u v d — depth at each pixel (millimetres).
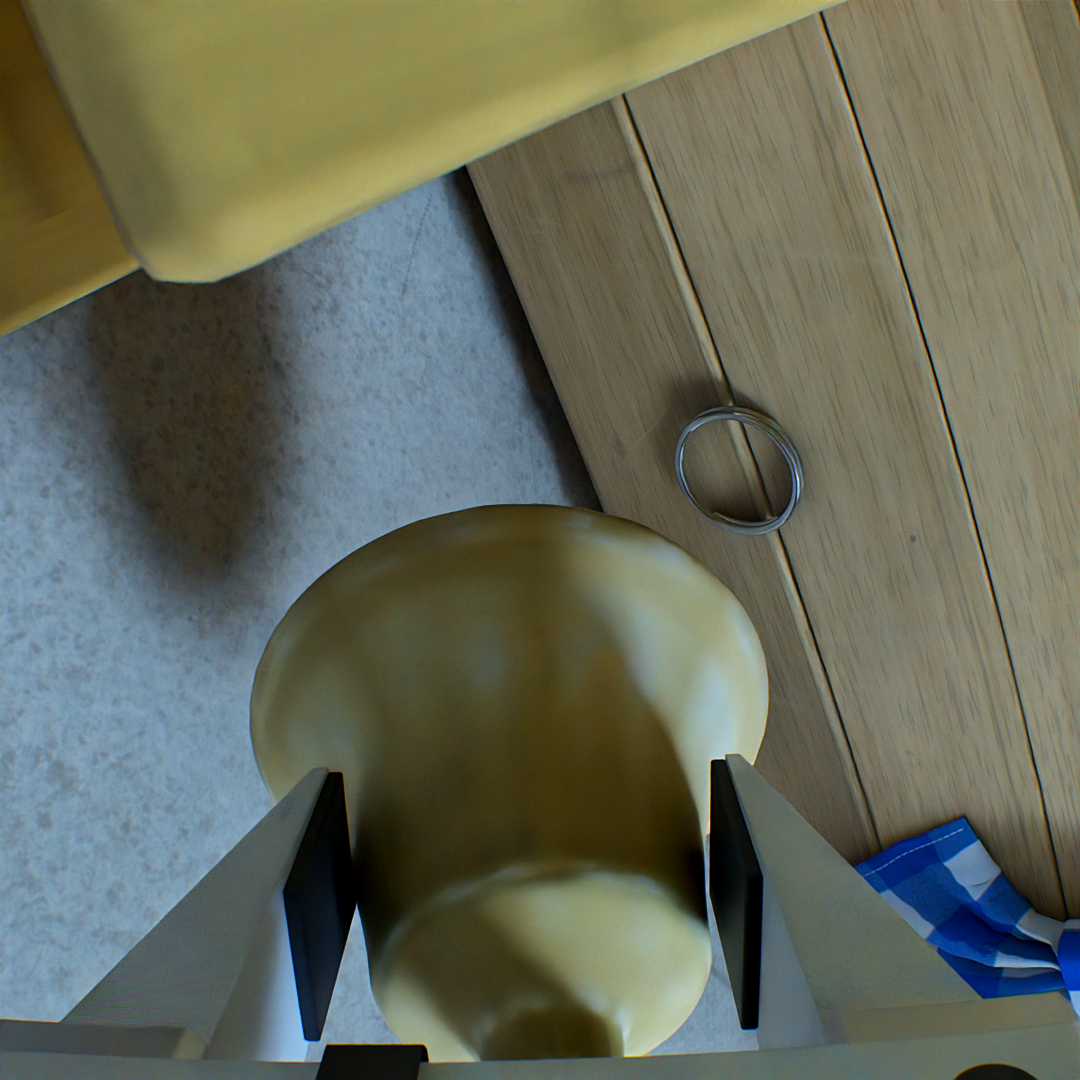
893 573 266
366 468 263
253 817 233
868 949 114
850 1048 78
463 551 172
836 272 237
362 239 267
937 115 211
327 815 153
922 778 289
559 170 258
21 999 191
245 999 116
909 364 239
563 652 169
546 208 265
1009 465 238
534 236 270
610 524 178
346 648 175
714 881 163
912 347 237
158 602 220
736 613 187
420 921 146
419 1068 78
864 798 304
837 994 107
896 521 259
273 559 242
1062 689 257
